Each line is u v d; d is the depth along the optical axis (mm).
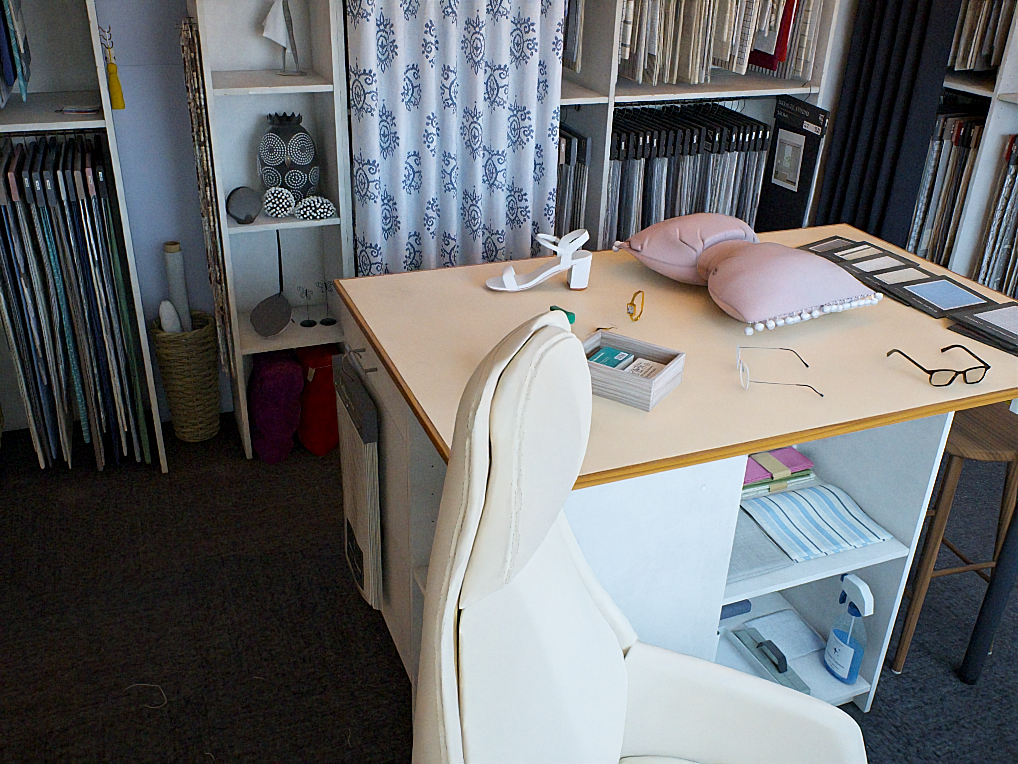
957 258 3607
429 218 2835
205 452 3123
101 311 2746
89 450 3111
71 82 2820
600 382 1642
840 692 2144
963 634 2455
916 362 1747
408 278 2132
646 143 3190
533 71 2762
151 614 2423
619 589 1563
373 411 1875
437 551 923
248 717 2133
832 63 3832
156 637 2350
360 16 2538
